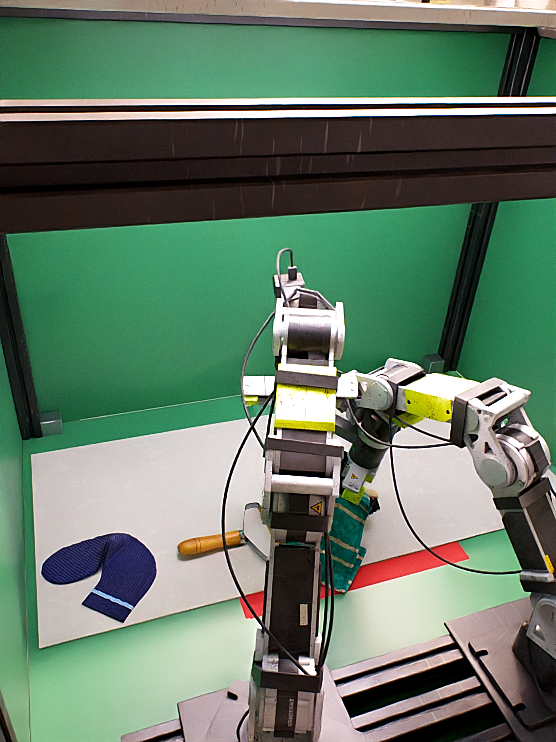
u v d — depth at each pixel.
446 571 1.062
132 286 1.221
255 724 0.714
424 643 0.902
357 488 0.974
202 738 0.769
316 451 0.661
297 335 0.721
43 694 0.850
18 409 1.237
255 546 1.059
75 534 1.080
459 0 3.677
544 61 1.185
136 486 1.185
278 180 0.259
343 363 1.509
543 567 0.789
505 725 0.810
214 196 0.252
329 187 0.266
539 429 1.337
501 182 0.295
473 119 0.272
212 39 1.034
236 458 0.742
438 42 1.164
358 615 0.981
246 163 0.258
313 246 1.308
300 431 0.680
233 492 1.186
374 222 1.326
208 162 0.253
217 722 0.778
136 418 1.361
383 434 0.968
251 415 1.393
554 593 0.781
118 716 0.831
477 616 0.937
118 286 1.211
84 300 1.204
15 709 0.728
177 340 1.320
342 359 1.501
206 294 1.285
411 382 0.911
